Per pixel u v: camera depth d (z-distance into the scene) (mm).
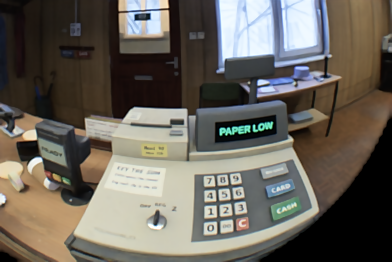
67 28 2449
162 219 148
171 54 2070
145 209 171
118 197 196
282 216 81
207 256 71
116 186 219
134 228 137
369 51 1221
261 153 229
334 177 386
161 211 165
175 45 2071
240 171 207
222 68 1978
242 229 94
